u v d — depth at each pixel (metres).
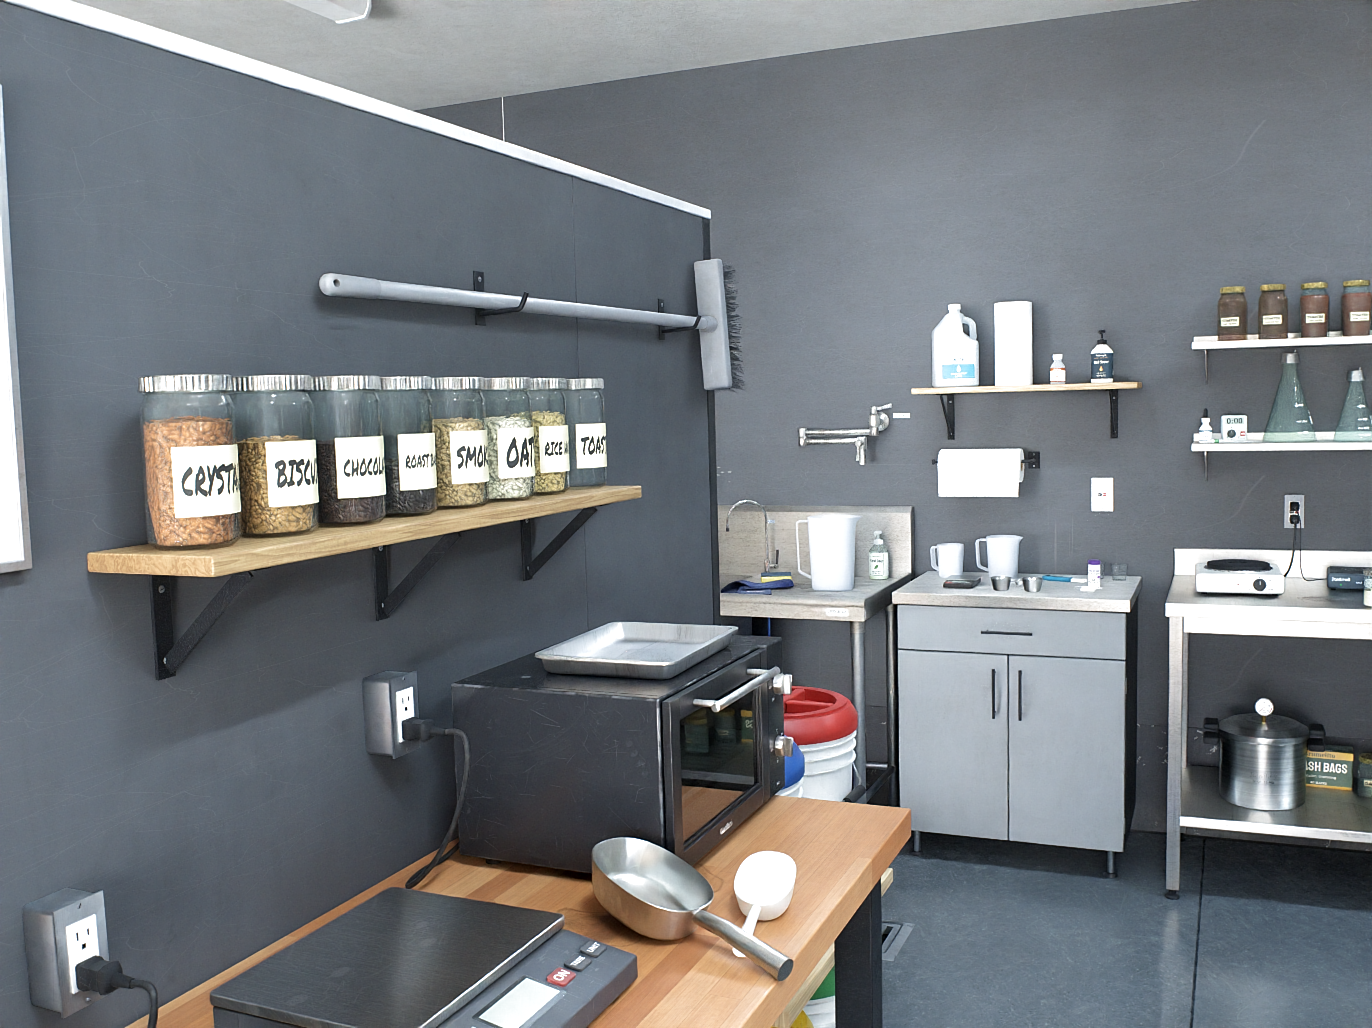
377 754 1.681
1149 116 4.101
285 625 1.515
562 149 4.979
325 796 1.583
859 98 4.484
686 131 4.761
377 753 1.651
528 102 5.021
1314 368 3.973
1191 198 4.073
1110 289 4.202
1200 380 4.114
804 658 4.766
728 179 4.712
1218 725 3.835
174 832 1.353
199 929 1.386
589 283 2.223
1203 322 4.094
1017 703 3.946
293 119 1.517
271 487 1.324
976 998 3.158
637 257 2.400
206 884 1.396
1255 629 3.572
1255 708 3.775
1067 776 3.903
